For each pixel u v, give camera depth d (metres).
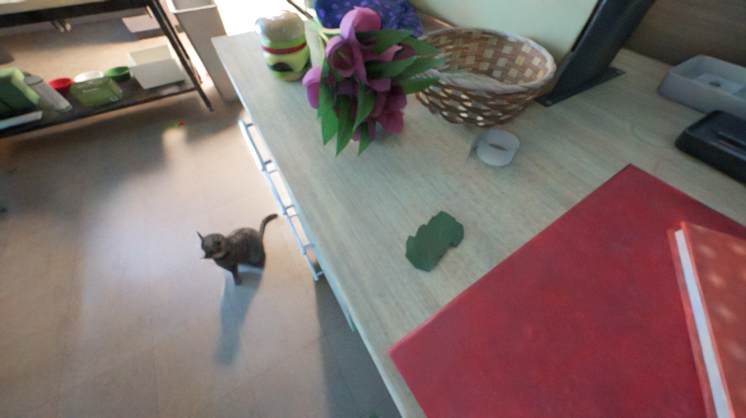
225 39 0.548
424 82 0.296
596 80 0.441
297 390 0.929
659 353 0.196
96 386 0.935
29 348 1.008
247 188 1.510
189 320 1.071
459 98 0.329
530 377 0.187
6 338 1.029
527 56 0.395
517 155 0.330
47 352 1.000
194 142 1.759
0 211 1.391
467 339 0.201
